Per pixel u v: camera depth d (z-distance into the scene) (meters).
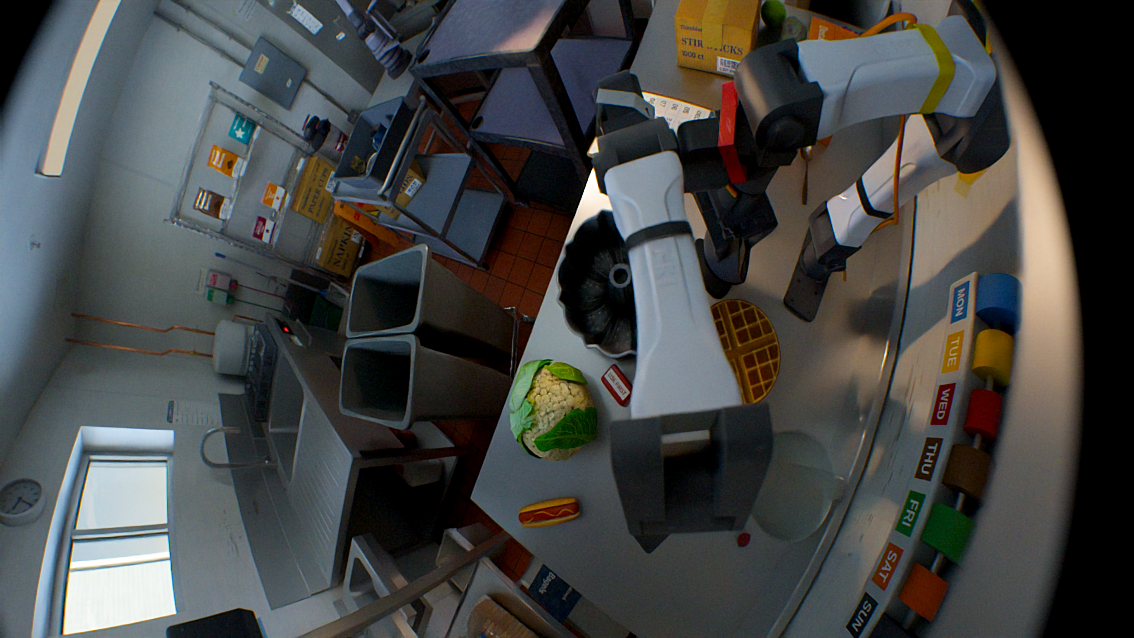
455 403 1.160
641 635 0.515
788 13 0.368
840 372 0.369
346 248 2.400
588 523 0.597
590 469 0.605
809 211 0.399
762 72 0.149
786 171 0.421
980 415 0.082
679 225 0.169
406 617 0.893
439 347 1.411
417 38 1.457
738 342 0.446
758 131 0.173
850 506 0.289
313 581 1.096
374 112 1.149
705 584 0.467
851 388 0.348
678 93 0.538
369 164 1.112
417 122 1.100
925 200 0.196
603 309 0.605
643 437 0.149
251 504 1.210
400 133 1.059
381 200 1.179
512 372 1.754
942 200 0.157
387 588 0.954
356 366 1.213
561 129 0.830
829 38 0.237
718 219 0.322
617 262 0.602
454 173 1.448
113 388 0.947
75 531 0.431
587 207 0.646
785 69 0.136
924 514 0.121
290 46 1.452
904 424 0.216
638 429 0.152
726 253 0.387
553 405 0.520
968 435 0.097
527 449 0.615
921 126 0.101
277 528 1.211
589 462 0.607
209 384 1.711
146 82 0.729
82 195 0.587
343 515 1.083
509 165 1.890
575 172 1.427
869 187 0.197
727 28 0.371
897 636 0.104
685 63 0.516
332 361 1.927
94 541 0.504
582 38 0.930
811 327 0.402
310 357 1.638
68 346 0.737
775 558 0.406
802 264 0.399
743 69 0.165
